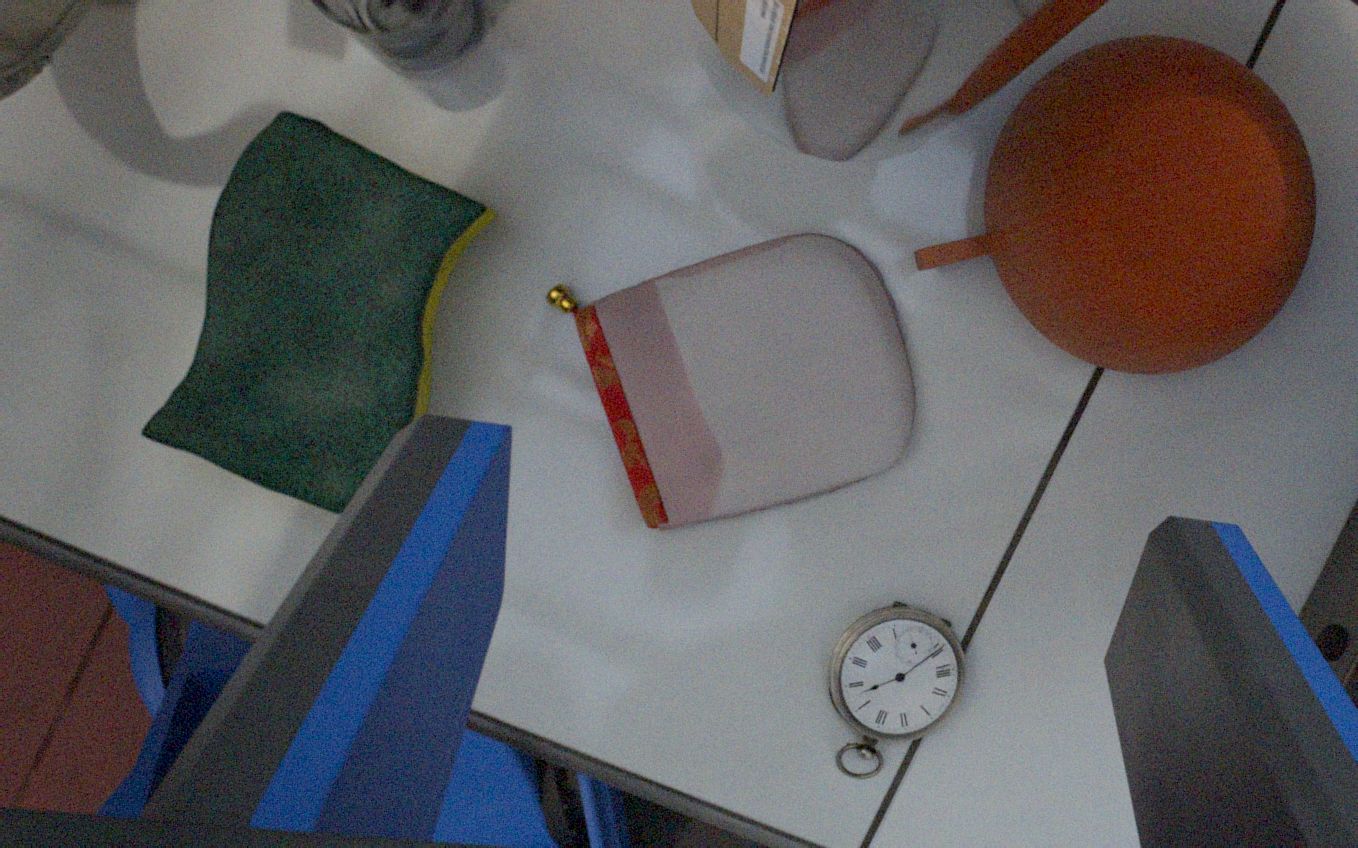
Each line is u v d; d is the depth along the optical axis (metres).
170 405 0.371
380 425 0.388
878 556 0.459
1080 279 0.417
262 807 0.064
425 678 0.088
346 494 0.385
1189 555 0.118
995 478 0.468
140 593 0.397
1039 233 0.418
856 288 0.438
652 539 0.437
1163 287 0.416
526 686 0.430
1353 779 0.090
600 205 0.424
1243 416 0.492
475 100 0.411
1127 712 0.123
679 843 1.204
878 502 0.457
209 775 0.065
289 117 0.374
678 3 0.425
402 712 0.081
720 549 0.444
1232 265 0.422
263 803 0.064
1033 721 0.480
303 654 0.075
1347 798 0.088
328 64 0.398
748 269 0.429
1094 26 0.463
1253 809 0.094
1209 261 0.420
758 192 0.437
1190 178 0.415
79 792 1.213
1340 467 0.505
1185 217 0.416
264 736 0.068
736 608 0.447
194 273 0.393
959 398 0.462
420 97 0.406
